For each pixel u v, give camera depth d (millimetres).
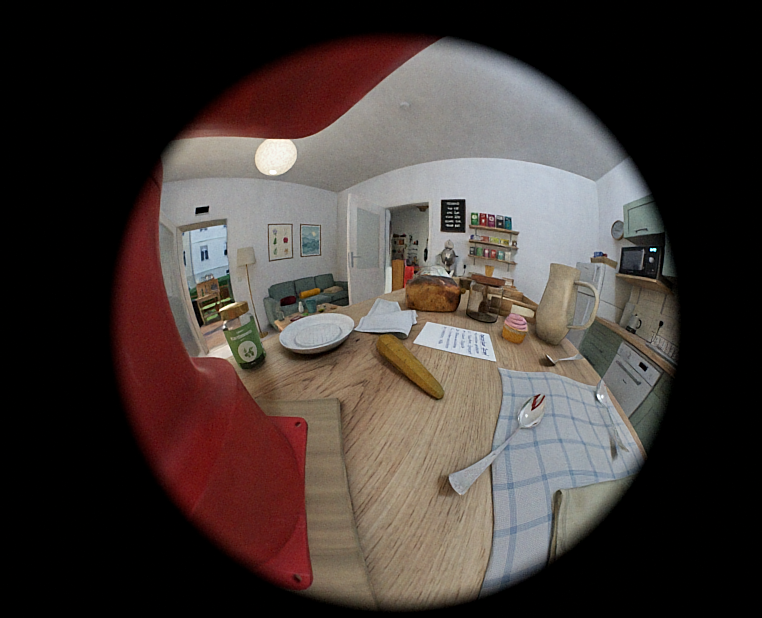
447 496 52
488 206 1443
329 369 184
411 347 242
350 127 742
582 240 749
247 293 1758
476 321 351
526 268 1471
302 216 2228
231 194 852
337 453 76
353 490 58
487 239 1571
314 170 1521
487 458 69
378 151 1302
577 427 54
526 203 1100
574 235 815
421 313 395
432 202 1837
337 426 99
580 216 627
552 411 90
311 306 1713
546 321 226
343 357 211
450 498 51
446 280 390
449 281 389
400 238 4703
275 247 1994
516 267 1557
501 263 1669
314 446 77
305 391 143
